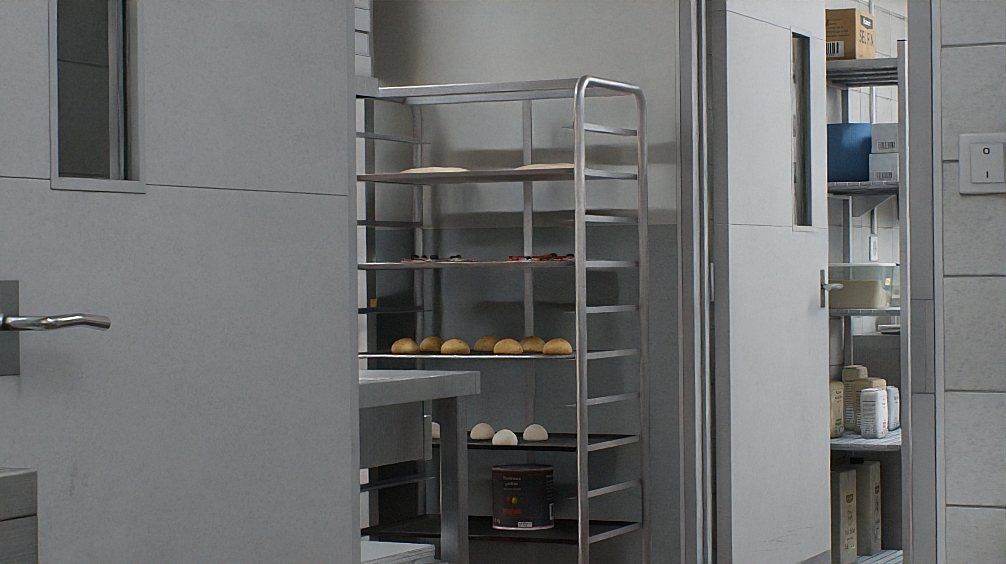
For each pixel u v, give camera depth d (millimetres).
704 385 5758
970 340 2995
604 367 5820
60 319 2606
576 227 5318
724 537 5819
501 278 5940
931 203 3016
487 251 5956
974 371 2993
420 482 5958
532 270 5829
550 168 5365
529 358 5393
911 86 3025
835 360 7395
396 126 6065
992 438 2984
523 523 5656
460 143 5986
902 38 8218
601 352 5474
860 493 7236
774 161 6162
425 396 3988
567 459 5865
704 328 5757
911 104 3026
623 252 5796
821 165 6568
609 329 5814
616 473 5809
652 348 5765
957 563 3005
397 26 6061
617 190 5801
